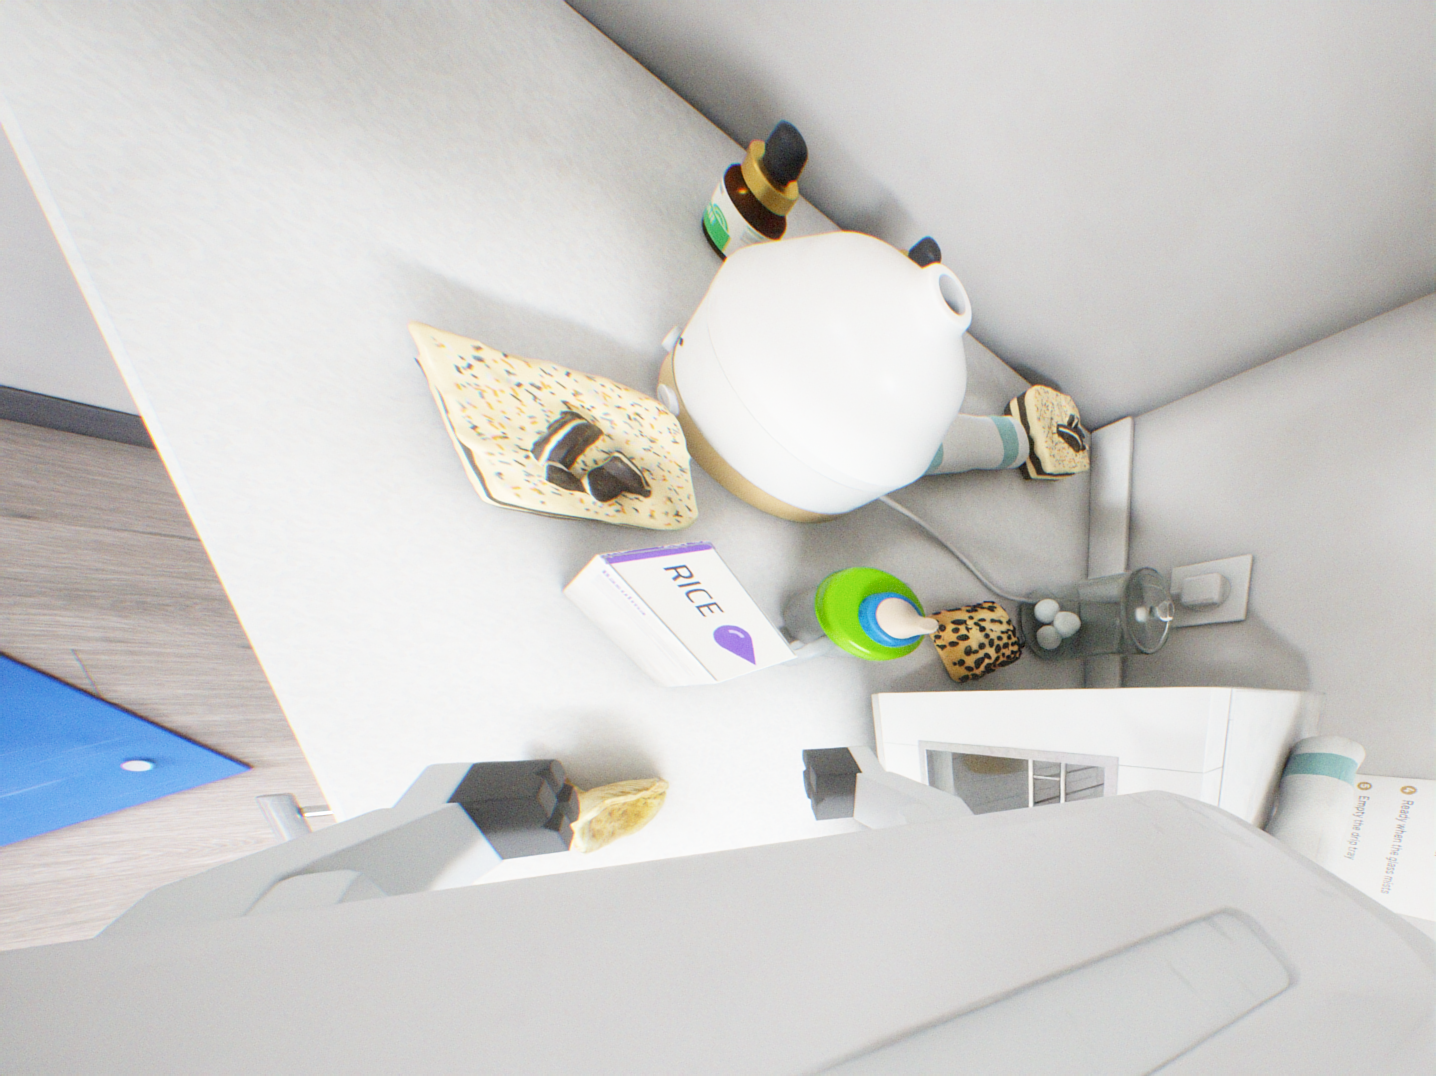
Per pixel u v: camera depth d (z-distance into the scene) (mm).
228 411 161
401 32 173
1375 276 337
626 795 227
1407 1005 54
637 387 238
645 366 239
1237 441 452
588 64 208
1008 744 243
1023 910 63
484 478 189
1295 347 405
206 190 152
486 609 213
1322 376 402
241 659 619
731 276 183
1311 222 299
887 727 310
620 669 253
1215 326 382
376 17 169
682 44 217
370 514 186
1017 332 387
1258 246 314
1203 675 523
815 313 178
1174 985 60
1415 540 389
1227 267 330
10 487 503
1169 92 234
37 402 466
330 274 171
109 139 141
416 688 202
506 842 76
